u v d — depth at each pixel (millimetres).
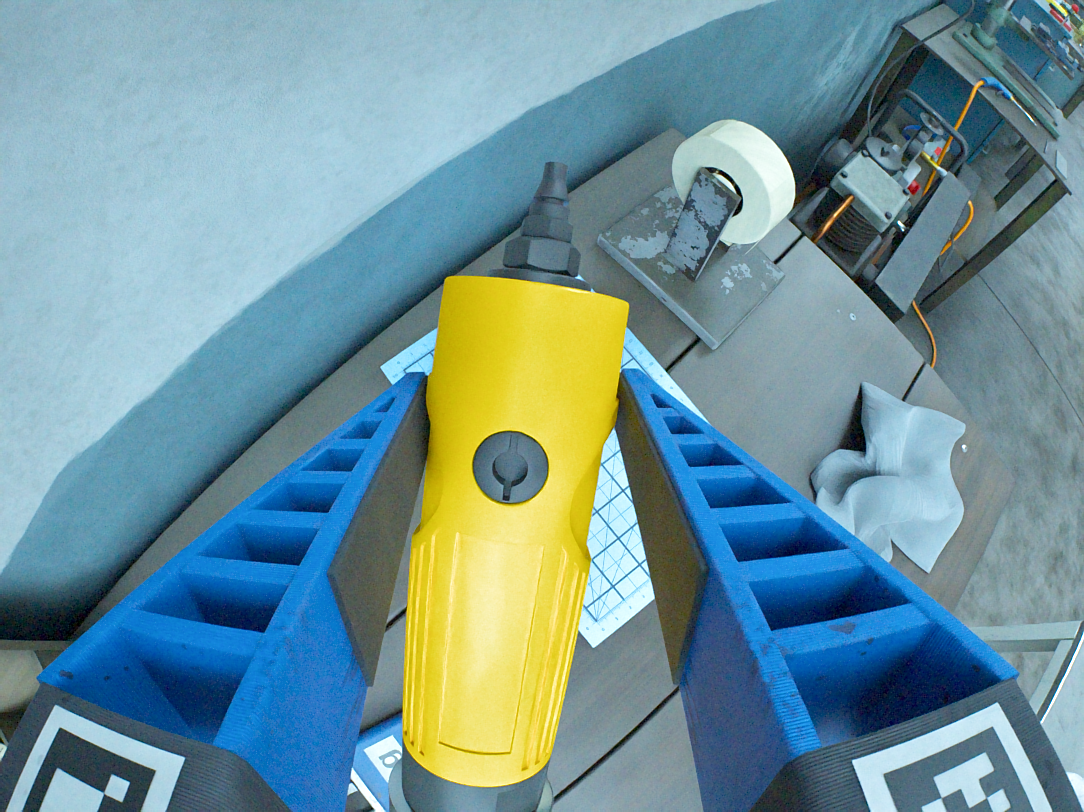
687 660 64
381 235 373
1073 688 339
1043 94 848
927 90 1323
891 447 380
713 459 87
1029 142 773
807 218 806
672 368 447
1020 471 1284
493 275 108
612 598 386
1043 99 834
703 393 441
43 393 212
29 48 92
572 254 109
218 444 398
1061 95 1188
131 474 325
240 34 171
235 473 401
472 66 298
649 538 86
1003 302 1484
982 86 817
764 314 468
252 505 67
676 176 389
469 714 106
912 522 410
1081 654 353
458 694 106
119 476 314
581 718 359
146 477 343
